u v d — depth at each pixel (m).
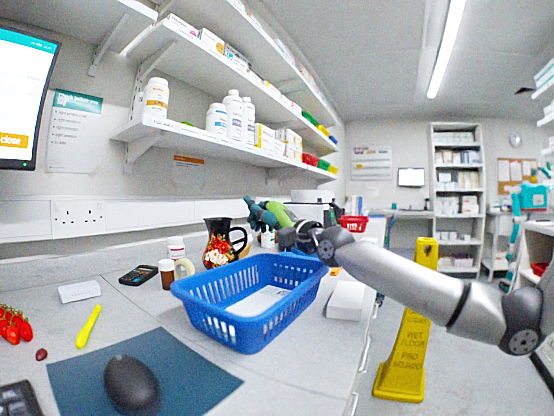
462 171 2.677
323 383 0.198
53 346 0.150
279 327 0.320
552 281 0.130
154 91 0.431
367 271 0.308
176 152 0.716
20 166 0.201
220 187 0.931
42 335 0.155
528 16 0.589
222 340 0.263
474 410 0.551
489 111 2.240
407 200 3.063
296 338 0.293
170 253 0.545
